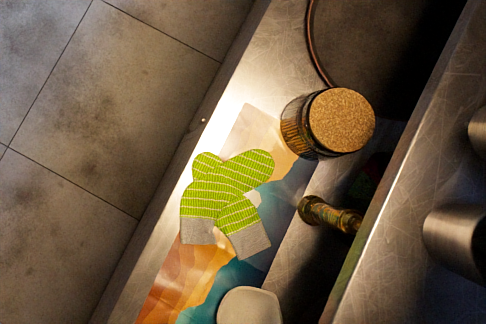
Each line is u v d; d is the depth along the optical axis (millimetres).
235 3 2018
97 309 1603
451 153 734
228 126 1097
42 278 1859
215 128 1097
